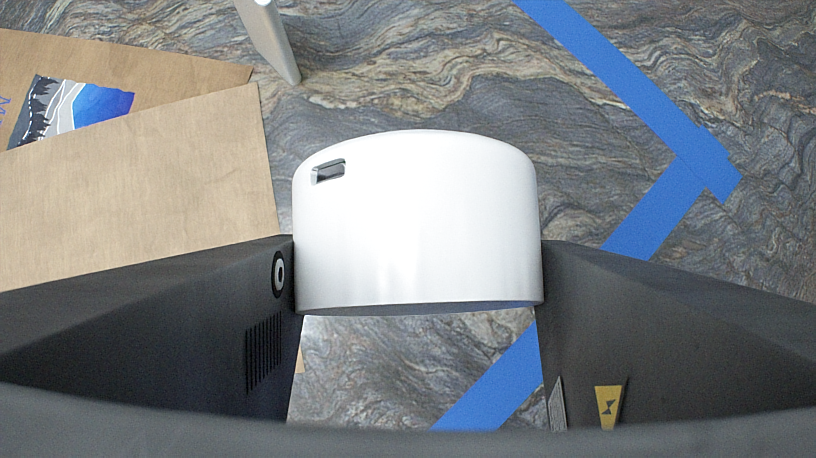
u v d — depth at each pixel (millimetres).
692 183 337
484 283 88
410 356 316
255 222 327
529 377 315
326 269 92
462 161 91
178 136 335
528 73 348
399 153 90
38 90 342
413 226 88
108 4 355
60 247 321
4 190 328
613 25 357
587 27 355
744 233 332
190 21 353
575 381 83
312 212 97
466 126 341
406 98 344
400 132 93
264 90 344
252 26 300
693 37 357
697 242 330
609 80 349
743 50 357
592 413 73
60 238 322
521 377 315
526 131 341
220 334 66
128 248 322
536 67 349
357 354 316
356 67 347
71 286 50
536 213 102
